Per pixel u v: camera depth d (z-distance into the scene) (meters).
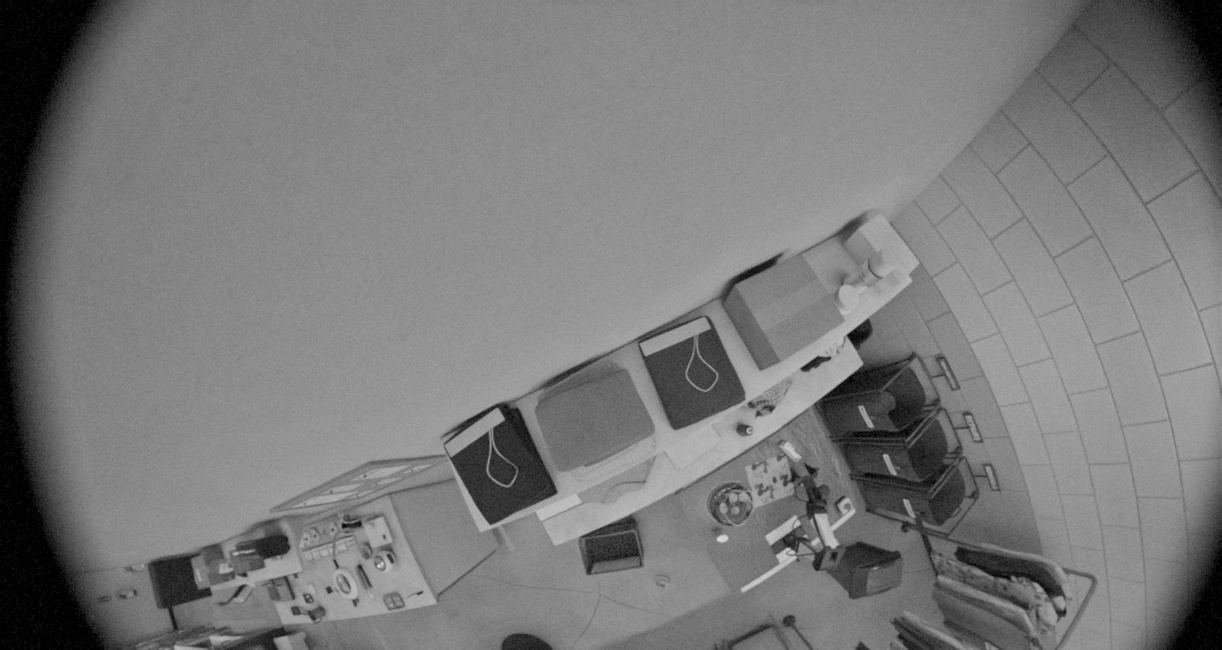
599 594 1.782
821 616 1.613
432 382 0.424
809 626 1.591
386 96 0.108
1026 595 0.506
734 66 0.194
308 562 1.022
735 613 1.692
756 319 0.663
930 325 1.319
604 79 0.167
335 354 0.244
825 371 1.354
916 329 1.426
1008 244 0.755
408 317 0.271
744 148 0.299
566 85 0.160
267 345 0.172
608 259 0.379
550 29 0.123
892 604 1.557
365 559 1.084
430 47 0.101
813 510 1.048
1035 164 0.525
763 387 0.741
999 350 0.930
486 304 0.329
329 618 0.902
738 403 0.724
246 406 0.199
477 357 0.432
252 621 1.195
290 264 0.142
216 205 0.078
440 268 0.242
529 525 1.960
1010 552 0.734
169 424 0.119
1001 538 0.955
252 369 0.175
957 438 1.261
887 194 0.783
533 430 0.719
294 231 0.128
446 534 1.471
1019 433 0.863
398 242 0.193
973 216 0.870
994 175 0.703
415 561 1.111
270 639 1.053
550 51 0.135
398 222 0.179
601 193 0.268
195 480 0.202
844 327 0.785
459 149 0.162
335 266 0.171
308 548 1.056
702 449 1.255
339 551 1.078
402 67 0.101
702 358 0.746
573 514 1.182
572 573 1.839
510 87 0.144
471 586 1.768
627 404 0.646
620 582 1.815
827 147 0.369
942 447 1.355
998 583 0.693
